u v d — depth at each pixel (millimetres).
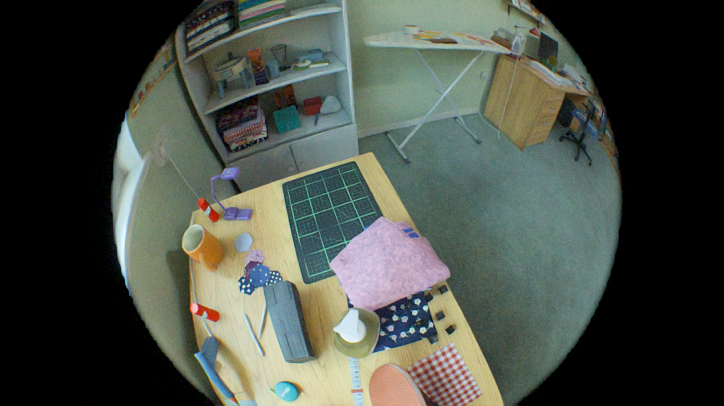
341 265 422
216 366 290
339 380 333
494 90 1804
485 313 1018
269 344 372
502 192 1494
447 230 1340
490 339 925
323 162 1422
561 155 1749
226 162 1148
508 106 1721
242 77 919
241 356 348
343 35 898
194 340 440
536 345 831
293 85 1304
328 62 1053
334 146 1357
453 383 311
